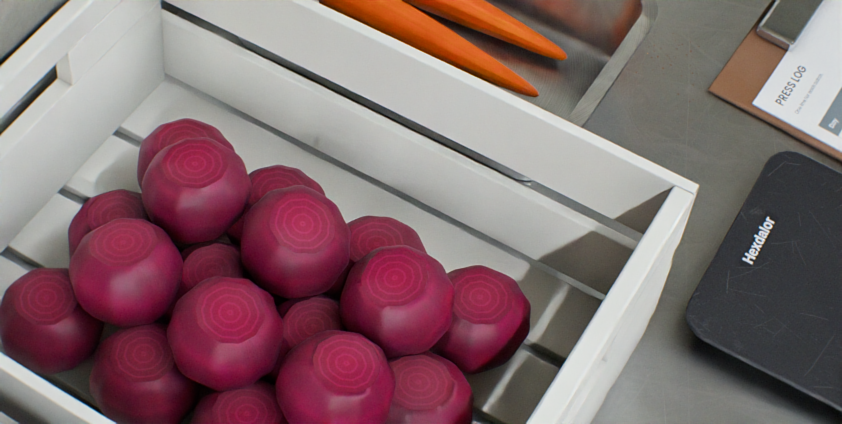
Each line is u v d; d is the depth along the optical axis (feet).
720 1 3.553
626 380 2.879
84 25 2.799
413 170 2.990
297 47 2.912
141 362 2.590
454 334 2.707
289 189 2.704
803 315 2.934
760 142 3.286
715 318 2.913
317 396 2.466
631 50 3.121
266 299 2.585
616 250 2.836
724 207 3.163
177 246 2.956
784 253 3.026
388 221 2.823
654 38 3.453
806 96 3.363
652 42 3.445
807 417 2.859
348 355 2.515
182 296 2.585
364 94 2.906
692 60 3.421
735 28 3.501
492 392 2.811
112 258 2.582
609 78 3.065
